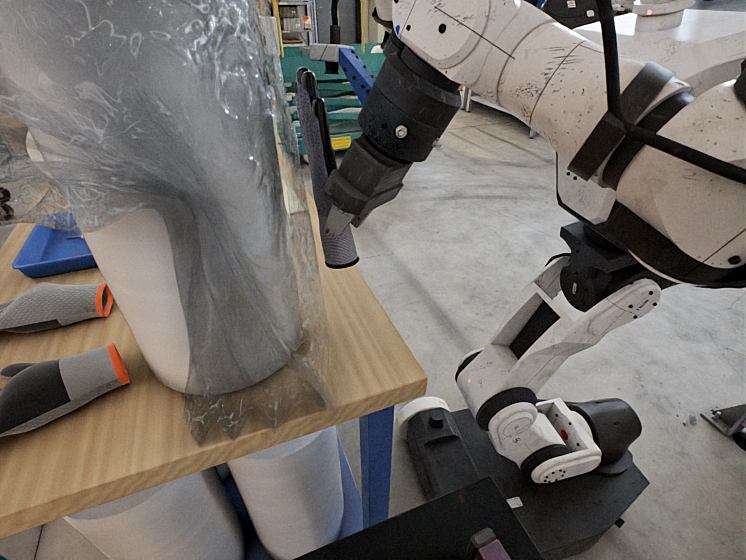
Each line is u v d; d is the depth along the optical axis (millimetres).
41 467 444
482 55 292
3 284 719
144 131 317
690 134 218
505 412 825
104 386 506
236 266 423
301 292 700
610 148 241
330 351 586
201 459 468
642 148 234
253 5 352
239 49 339
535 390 874
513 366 814
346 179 437
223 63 328
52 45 276
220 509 851
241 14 332
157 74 300
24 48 280
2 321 585
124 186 340
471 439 1275
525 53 282
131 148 322
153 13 280
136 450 460
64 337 610
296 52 3822
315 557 391
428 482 1182
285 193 1032
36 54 281
